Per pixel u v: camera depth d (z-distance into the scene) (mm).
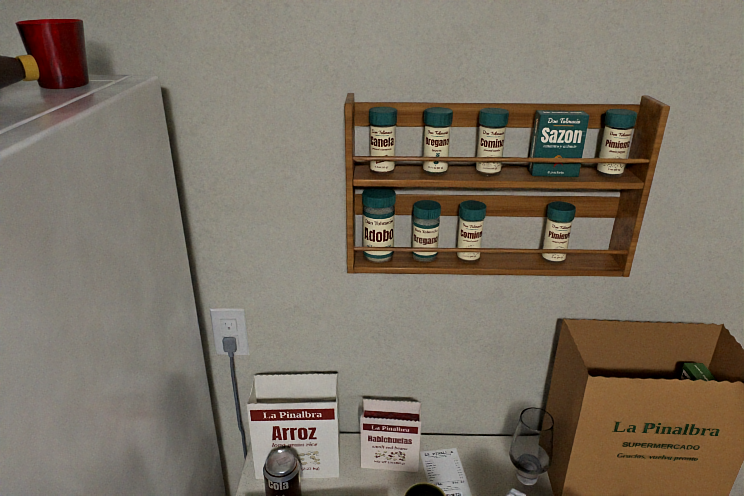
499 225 1040
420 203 986
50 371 576
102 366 685
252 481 1127
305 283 1104
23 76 708
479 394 1222
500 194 1013
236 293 1118
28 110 642
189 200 1030
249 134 972
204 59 917
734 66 906
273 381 1124
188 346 995
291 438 1083
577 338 1085
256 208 1034
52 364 579
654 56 902
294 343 1170
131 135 756
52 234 576
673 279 1084
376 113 891
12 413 517
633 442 979
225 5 880
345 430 1276
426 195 1009
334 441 1090
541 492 1106
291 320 1144
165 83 936
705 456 984
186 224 1052
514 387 1211
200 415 1067
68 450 611
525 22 883
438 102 941
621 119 886
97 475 676
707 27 881
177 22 893
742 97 928
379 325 1146
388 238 988
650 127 896
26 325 535
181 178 1011
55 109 657
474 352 1171
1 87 691
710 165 981
